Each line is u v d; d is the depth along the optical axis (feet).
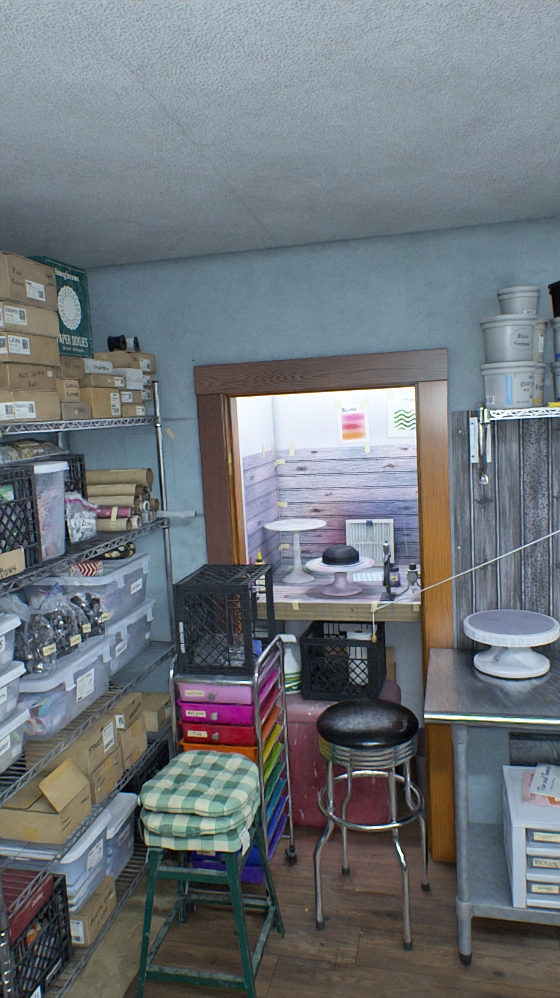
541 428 8.443
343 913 8.523
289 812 9.424
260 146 5.464
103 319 9.559
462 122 5.207
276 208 7.155
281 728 9.181
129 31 3.746
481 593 8.854
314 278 8.841
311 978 7.575
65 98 4.479
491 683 7.785
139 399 8.485
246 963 7.030
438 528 8.830
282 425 12.201
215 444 9.361
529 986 7.321
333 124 5.117
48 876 6.507
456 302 8.491
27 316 6.300
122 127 4.971
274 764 8.772
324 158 5.801
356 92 4.617
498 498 8.662
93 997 7.454
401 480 11.848
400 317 8.663
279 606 10.093
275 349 9.071
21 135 5.015
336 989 7.414
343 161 5.896
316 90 4.557
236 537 9.675
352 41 3.971
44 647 6.613
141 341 9.475
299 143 5.446
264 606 10.144
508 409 7.912
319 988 7.438
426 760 9.461
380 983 7.460
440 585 8.917
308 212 7.363
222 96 4.570
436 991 7.321
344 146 5.559
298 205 7.092
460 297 8.473
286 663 10.465
